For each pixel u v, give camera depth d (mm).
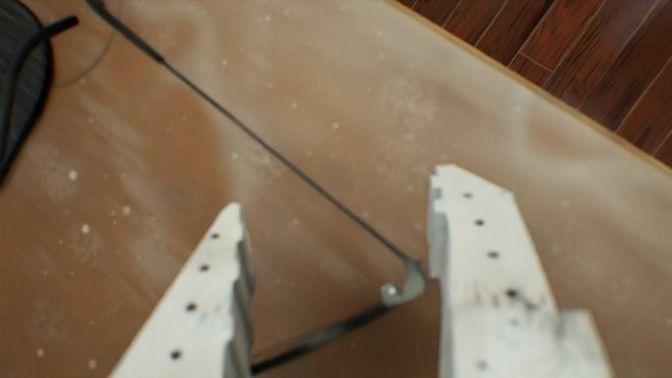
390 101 135
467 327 62
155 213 153
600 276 119
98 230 159
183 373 72
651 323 115
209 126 149
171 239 151
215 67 149
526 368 57
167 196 152
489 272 84
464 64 130
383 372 132
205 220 148
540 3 842
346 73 138
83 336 159
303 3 143
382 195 134
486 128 127
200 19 152
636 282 117
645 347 115
